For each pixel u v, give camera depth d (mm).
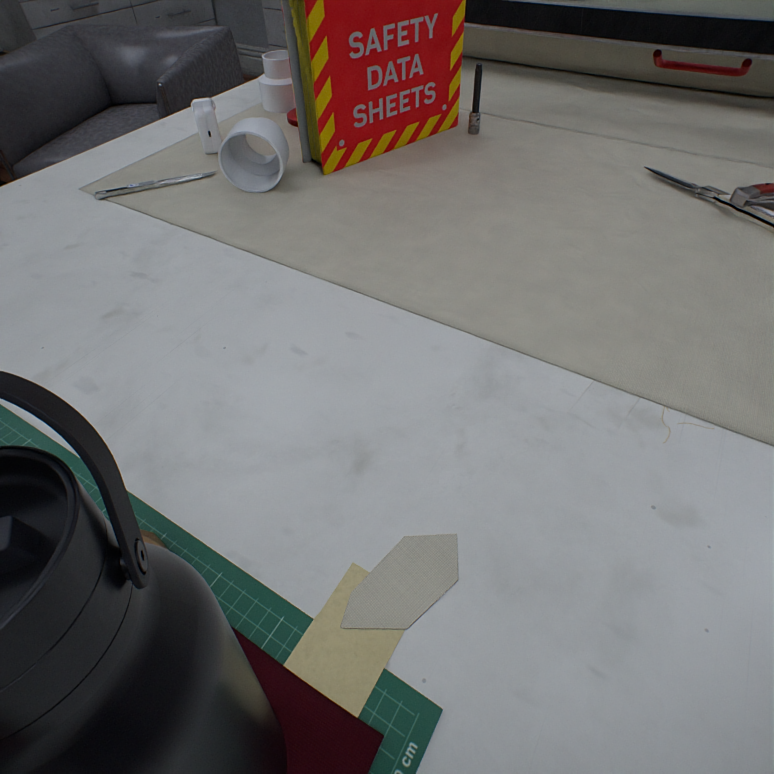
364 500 373
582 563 337
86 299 548
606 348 476
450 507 367
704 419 415
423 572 333
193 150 811
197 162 780
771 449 396
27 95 1903
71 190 727
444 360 472
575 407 429
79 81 2084
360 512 366
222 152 681
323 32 630
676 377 448
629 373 453
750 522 354
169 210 677
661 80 952
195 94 1884
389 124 764
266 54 902
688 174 716
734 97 916
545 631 308
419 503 370
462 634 308
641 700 283
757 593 322
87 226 656
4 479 127
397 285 551
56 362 481
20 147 1928
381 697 284
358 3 640
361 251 598
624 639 304
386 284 552
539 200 673
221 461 399
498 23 904
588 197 676
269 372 466
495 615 315
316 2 607
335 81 673
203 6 3777
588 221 634
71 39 2154
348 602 321
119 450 409
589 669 294
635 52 934
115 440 416
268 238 623
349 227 636
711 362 460
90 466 120
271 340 496
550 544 346
